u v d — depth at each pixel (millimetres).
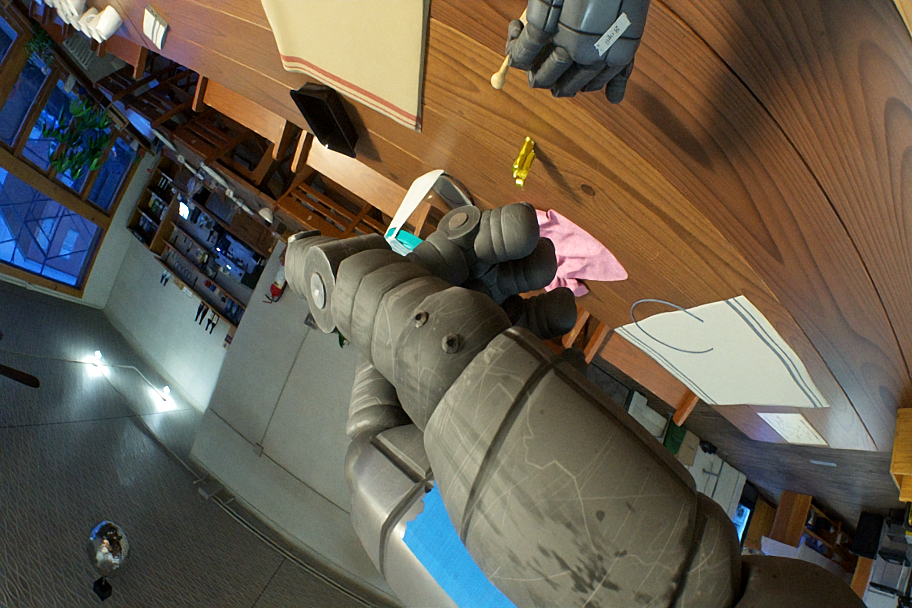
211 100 934
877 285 241
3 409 1237
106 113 2722
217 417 3455
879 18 91
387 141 685
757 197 311
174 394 4314
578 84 211
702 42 228
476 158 586
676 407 1050
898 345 257
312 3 410
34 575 773
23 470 1150
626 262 594
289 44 511
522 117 448
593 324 2258
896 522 1714
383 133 665
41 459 1389
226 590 2114
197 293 4597
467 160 605
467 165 619
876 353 302
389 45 434
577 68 196
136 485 2243
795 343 443
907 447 273
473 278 109
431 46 413
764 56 195
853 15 109
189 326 4654
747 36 193
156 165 4576
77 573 1088
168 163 4750
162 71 2016
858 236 230
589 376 3989
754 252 375
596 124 387
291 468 3529
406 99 524
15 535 795
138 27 665
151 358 4454
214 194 4390
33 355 1985
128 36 745
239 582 2305
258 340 3649
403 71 468
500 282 116
